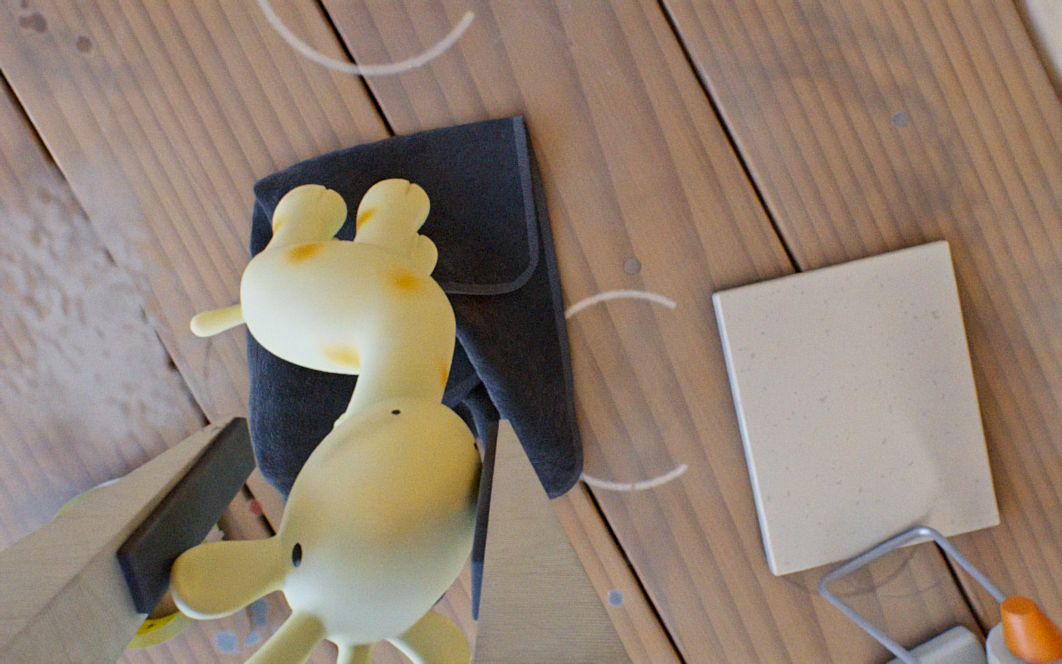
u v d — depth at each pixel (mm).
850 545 290
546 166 286
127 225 284
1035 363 295
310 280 145
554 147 286
